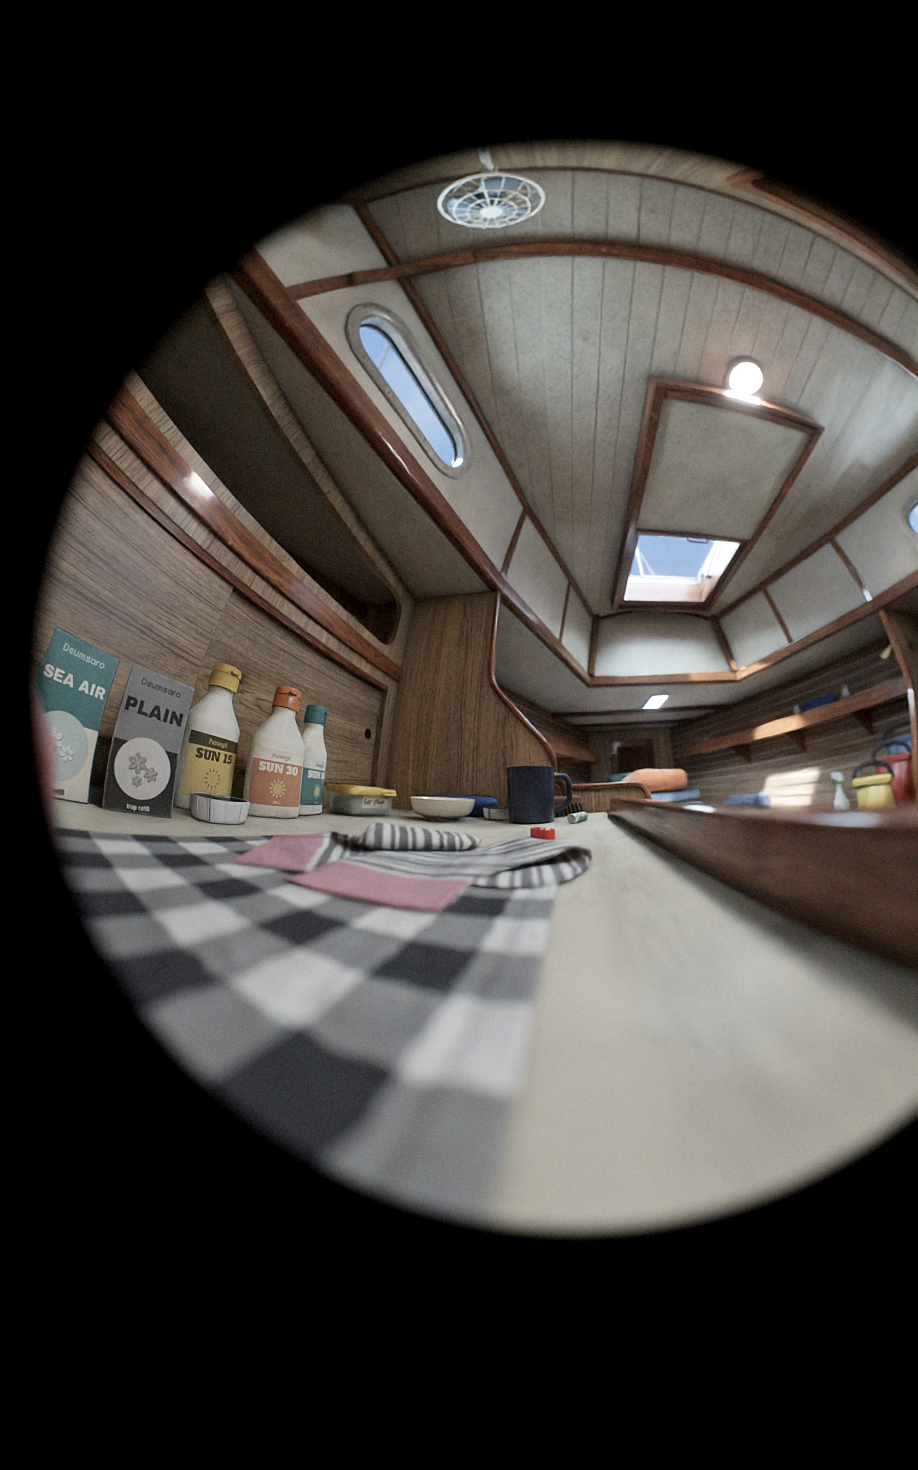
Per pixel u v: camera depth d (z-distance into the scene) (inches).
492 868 5.55
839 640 42.15
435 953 2.29
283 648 12.98
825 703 48.70
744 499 34.15
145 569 3.86
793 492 33.70
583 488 36.30
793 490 33.38
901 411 15.20
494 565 29.26
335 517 16.17
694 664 63.22
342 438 12.12
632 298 13.67
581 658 57.91
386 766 23.31
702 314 14.35
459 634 28.26
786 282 8.51
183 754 4.96
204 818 4.38
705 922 2.95
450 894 4.01
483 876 5.19
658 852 7.34
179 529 4.97
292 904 2.41
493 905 3.89
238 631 9.61
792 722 53.60
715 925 2.81
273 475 12.31
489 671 26.63
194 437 6.24
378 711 23.60
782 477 29.44
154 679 3.40
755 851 3.45
